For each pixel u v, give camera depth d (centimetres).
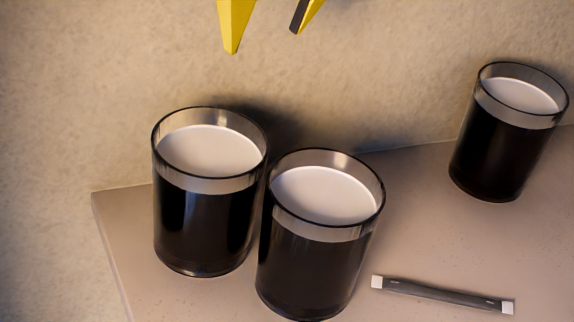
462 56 65.3
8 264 61.3
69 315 68.8
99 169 58.2
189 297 53.6
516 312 58.2
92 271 66.0
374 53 61.0
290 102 61.2
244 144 53.3
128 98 54.6
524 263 62.3
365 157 68.5
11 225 58.6
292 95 60.8
